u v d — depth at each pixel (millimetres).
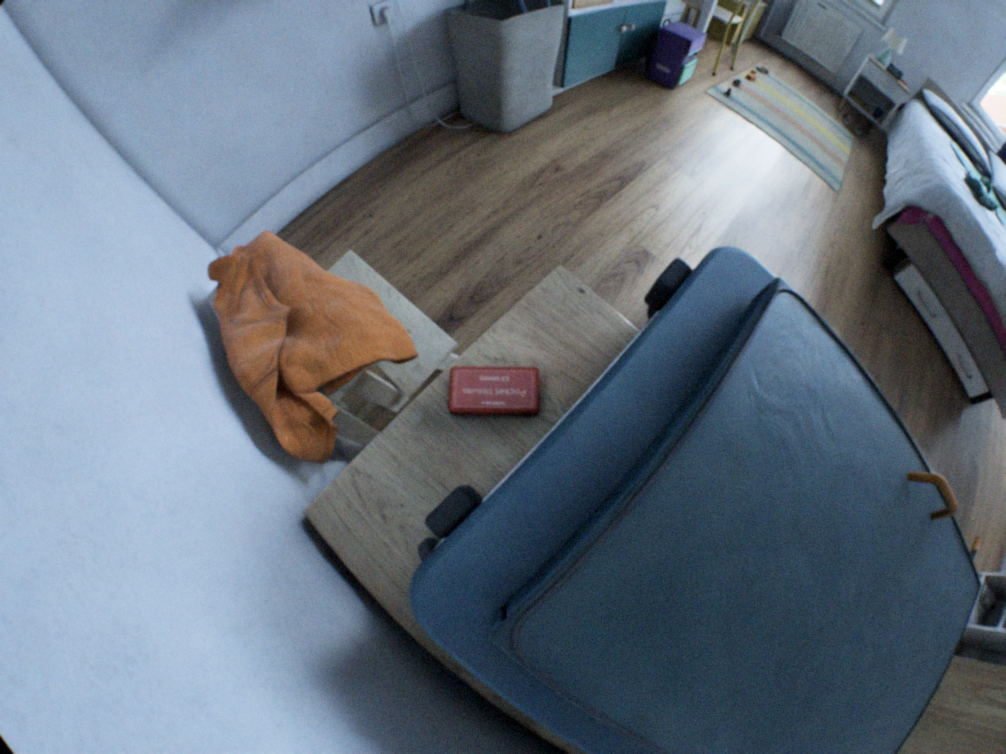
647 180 1188
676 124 1320
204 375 421
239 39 512
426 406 425
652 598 147
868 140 1542
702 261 248
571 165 1199
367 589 358
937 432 886
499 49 882
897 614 126
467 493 211
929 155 717
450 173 1183
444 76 1143
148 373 285
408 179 1177
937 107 799
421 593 178
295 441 448
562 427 209
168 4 280
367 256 1073
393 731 201
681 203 1158
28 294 122
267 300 498
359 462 404
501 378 411
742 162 1263
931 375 968
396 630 360
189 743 69
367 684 238
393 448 410
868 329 1025
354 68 860
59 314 164
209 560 207
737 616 141
